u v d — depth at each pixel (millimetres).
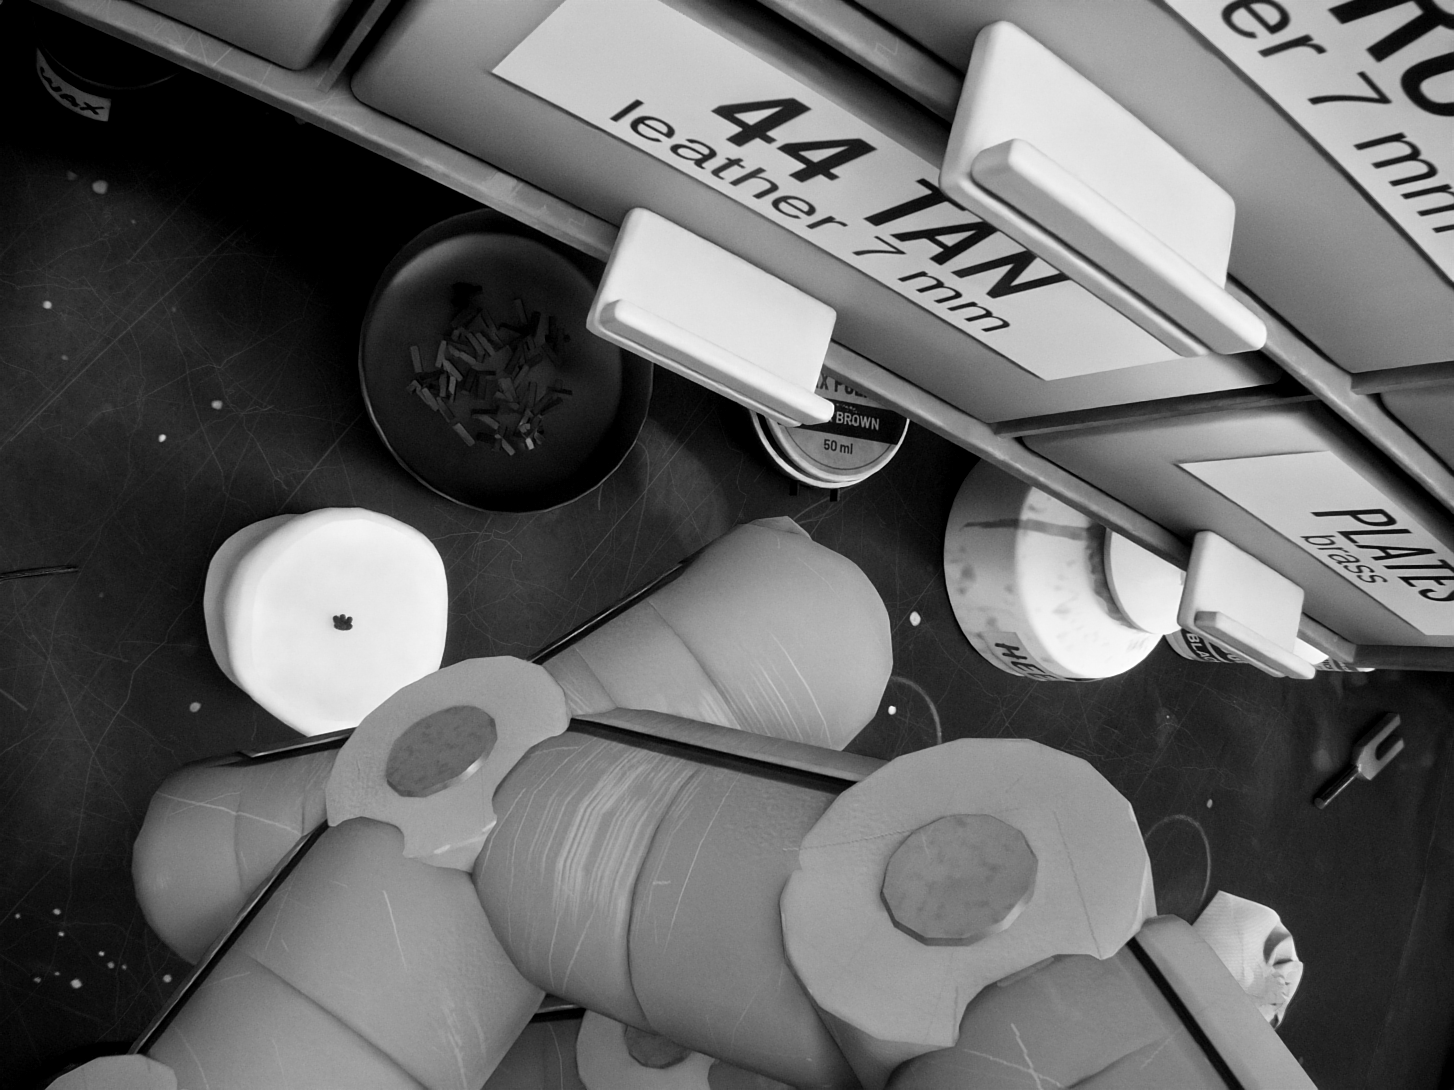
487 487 471
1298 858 731
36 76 400
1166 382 218
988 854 69
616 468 474
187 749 430
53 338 410
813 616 96
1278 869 720
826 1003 66
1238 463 240
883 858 72
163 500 429
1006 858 68
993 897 67
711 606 96
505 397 474
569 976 83
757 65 162
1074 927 64
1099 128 140
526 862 84
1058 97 137
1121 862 66
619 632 98
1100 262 136
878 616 100
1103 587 535
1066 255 138
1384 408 199
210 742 434
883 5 141
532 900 83
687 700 93
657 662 94
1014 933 65
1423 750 810
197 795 100
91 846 411
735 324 223
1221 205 151
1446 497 210
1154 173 145
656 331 207
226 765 103
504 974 86
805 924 70
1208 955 62
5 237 400
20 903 397
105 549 418
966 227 187
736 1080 112
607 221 231
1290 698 725
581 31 165
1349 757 759
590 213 230
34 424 406
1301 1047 740
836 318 239
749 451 544
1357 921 769
